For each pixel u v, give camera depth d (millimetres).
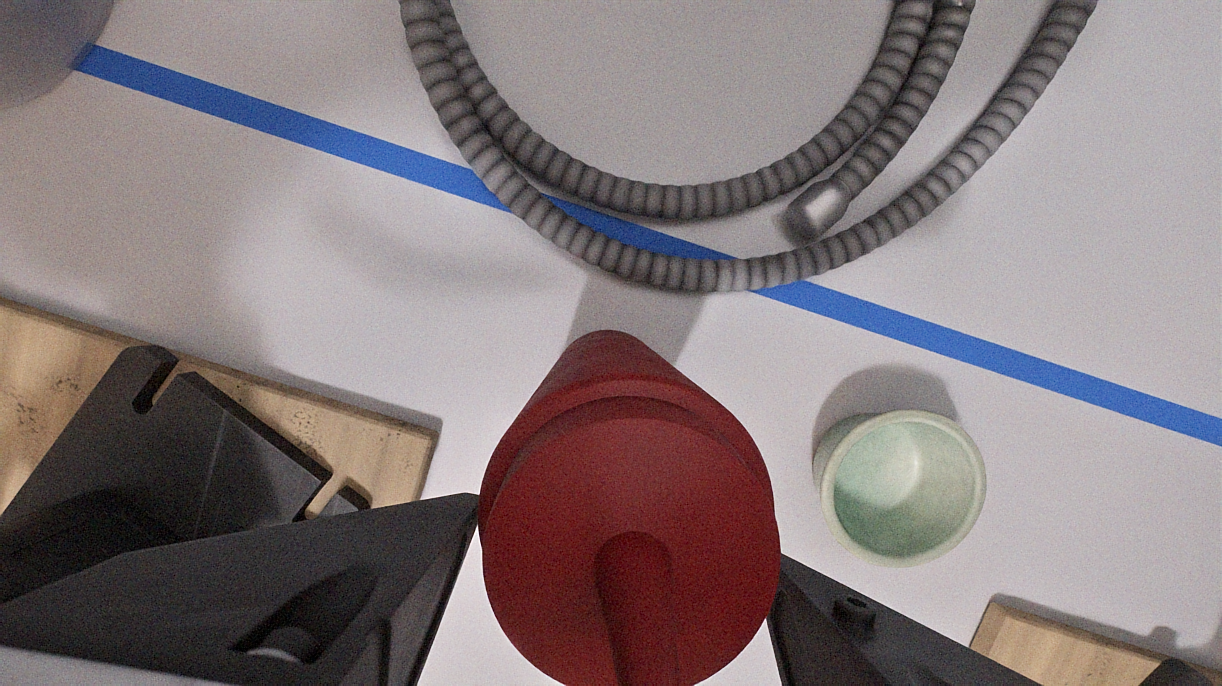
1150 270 249
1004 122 223
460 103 209
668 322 247
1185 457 263
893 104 227
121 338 234
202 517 230
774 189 226
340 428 236
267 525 231
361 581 62
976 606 272
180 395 222
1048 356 254
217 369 235
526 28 228
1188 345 255
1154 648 278
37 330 227
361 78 229
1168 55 236
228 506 230
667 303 246
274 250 238
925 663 69
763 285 234
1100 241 247
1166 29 234
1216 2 233
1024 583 271
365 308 243
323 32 226
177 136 230
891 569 268
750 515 75
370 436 237
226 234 237
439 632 267
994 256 247
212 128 230
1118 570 271
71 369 229
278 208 236
